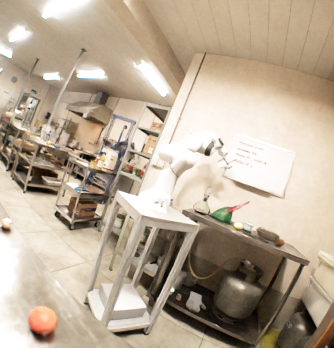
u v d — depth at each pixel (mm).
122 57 3148
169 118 2342
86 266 1624
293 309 1451
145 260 1362
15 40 3159
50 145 2854
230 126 2033
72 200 2399
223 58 2183
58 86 6727
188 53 2438
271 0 1111
